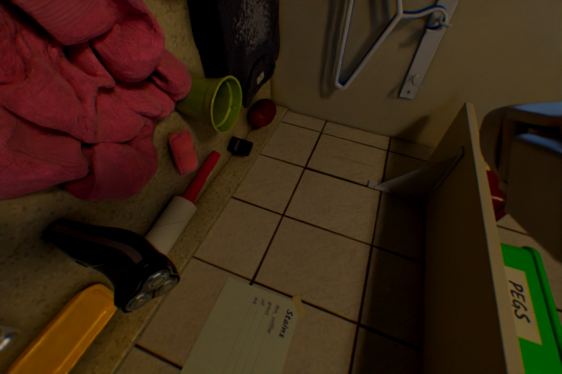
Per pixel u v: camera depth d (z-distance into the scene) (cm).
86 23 20.8
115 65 24.7
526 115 6.6
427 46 56.9
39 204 27.1
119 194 30.1
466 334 32.3
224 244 52.9
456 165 50.8
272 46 60.9
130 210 39.4
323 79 72.0
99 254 26.3
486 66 56.4
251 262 50.7
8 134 20.3
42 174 22.4
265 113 66.3
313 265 51.0
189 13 39.2
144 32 24.9
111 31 24.5
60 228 28.1
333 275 49.9
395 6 54.4
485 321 29.7
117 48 24.0
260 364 40.1
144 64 25.1
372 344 42.7
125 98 28.7
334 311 45.7
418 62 59.8
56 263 30.8
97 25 21.7
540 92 56.4
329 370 40.2
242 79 51.2
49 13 18.7
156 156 36.8
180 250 49.7
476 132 49.4
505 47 52.9
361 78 68.0
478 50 54.8
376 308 46.4
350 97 73.0
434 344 39.0
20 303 28.2
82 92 22.9
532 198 5.2
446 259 43.3
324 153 72.2
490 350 27.6
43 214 27.8
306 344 42.3
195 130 49.2
